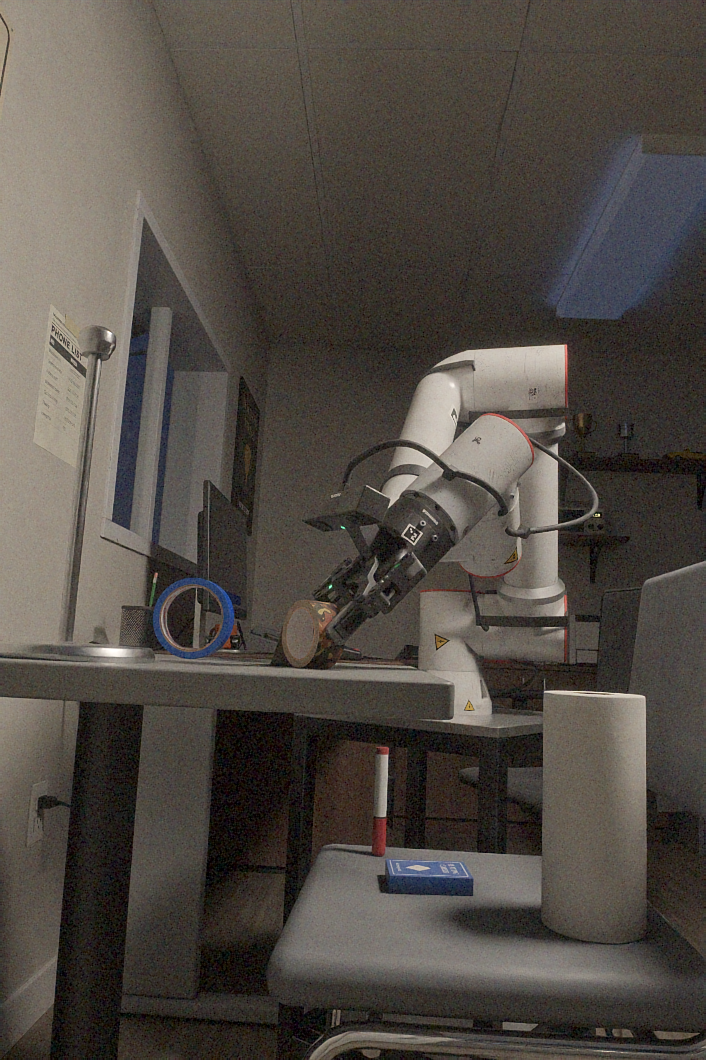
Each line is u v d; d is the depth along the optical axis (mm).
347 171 2574
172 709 1595
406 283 3343
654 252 2876
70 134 1489
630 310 3490
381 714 489
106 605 1803
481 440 786
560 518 3707
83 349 647
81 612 1652
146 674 499
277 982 624
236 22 1959
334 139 2412
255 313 3617
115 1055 777
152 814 1560
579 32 1939
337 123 2336
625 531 3838
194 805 1560
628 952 658
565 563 3823
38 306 1392
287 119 2326
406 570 684
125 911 801
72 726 1622
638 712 722
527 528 856
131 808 814
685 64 2022
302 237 3004
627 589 2159
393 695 490
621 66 2045
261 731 2594
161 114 2057
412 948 652
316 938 666
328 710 490
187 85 2195
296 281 3370
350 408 4005
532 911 762
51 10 1375
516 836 3214
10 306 1288
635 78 2085
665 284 3232
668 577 923
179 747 1581
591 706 715
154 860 1544
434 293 3424
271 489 3946
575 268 3130
